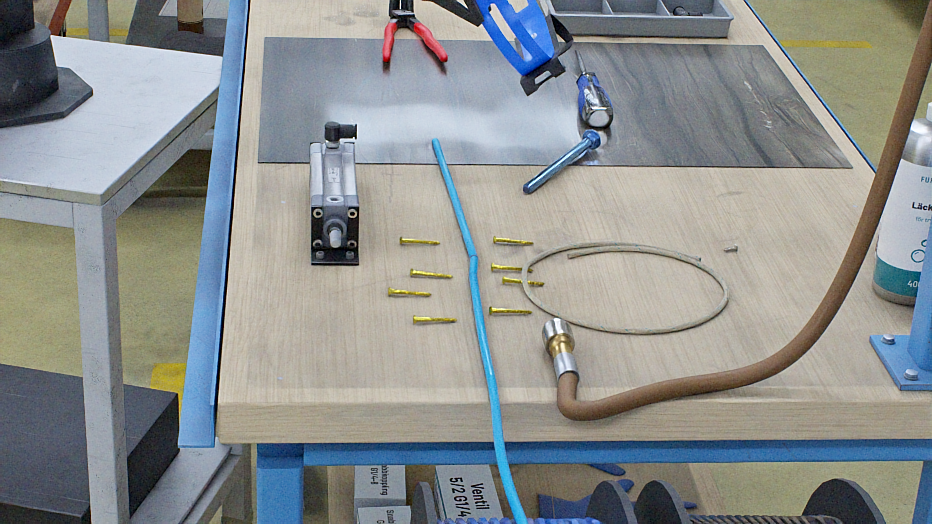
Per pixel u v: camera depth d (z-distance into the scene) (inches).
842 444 59.37
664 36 90.70
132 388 98.77
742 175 74.16
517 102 80.70
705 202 71.36
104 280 77.40
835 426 57.60
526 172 73.34
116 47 92.76
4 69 82.36
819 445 59.31
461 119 78.39
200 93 87.11
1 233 145.44
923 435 58.07
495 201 70.45
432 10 92.88
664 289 63.94
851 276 56.32
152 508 95.05
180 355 128.14
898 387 58.02
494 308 61.40
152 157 80.76
